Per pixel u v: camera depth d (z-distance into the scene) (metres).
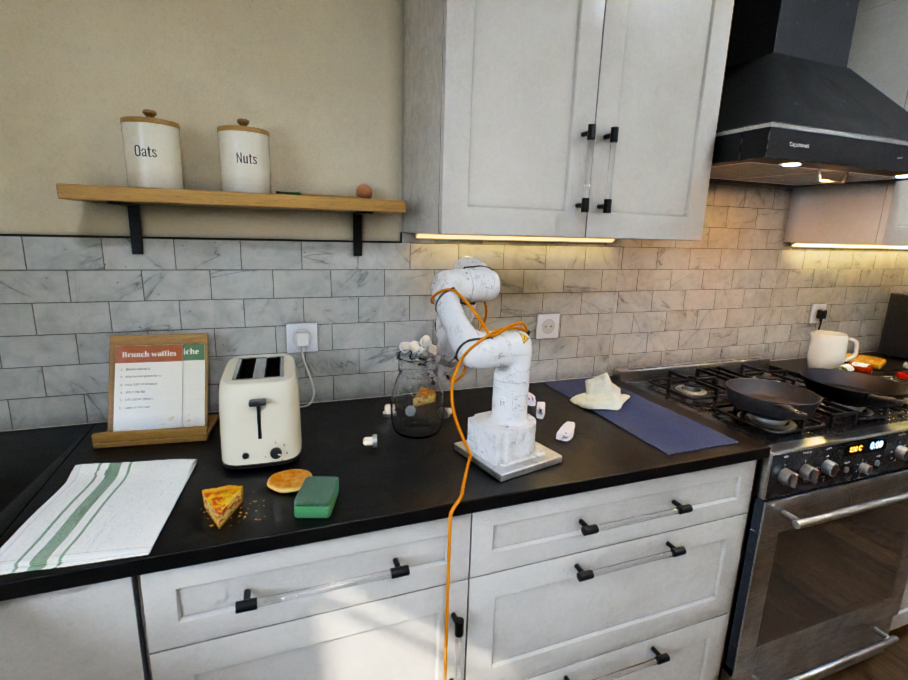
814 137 1.246
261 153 1.133
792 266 2.018
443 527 0.971
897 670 1.677
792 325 2.094
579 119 1.170
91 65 1.107
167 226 1.225
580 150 1.189
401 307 1.474
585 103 1.167
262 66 1.223
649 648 1.274
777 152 1.214
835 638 1.530
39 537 0.793
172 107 1.177
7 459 1.056
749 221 1.884
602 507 1.119
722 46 1.266
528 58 1.103
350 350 1.448
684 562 1.260
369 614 0.955
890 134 1.362
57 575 0.725
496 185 1.140
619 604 1.208
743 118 1.284
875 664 1.698
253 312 1.331
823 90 1.372
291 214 1.319
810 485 1.323
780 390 1.514
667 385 1.672
